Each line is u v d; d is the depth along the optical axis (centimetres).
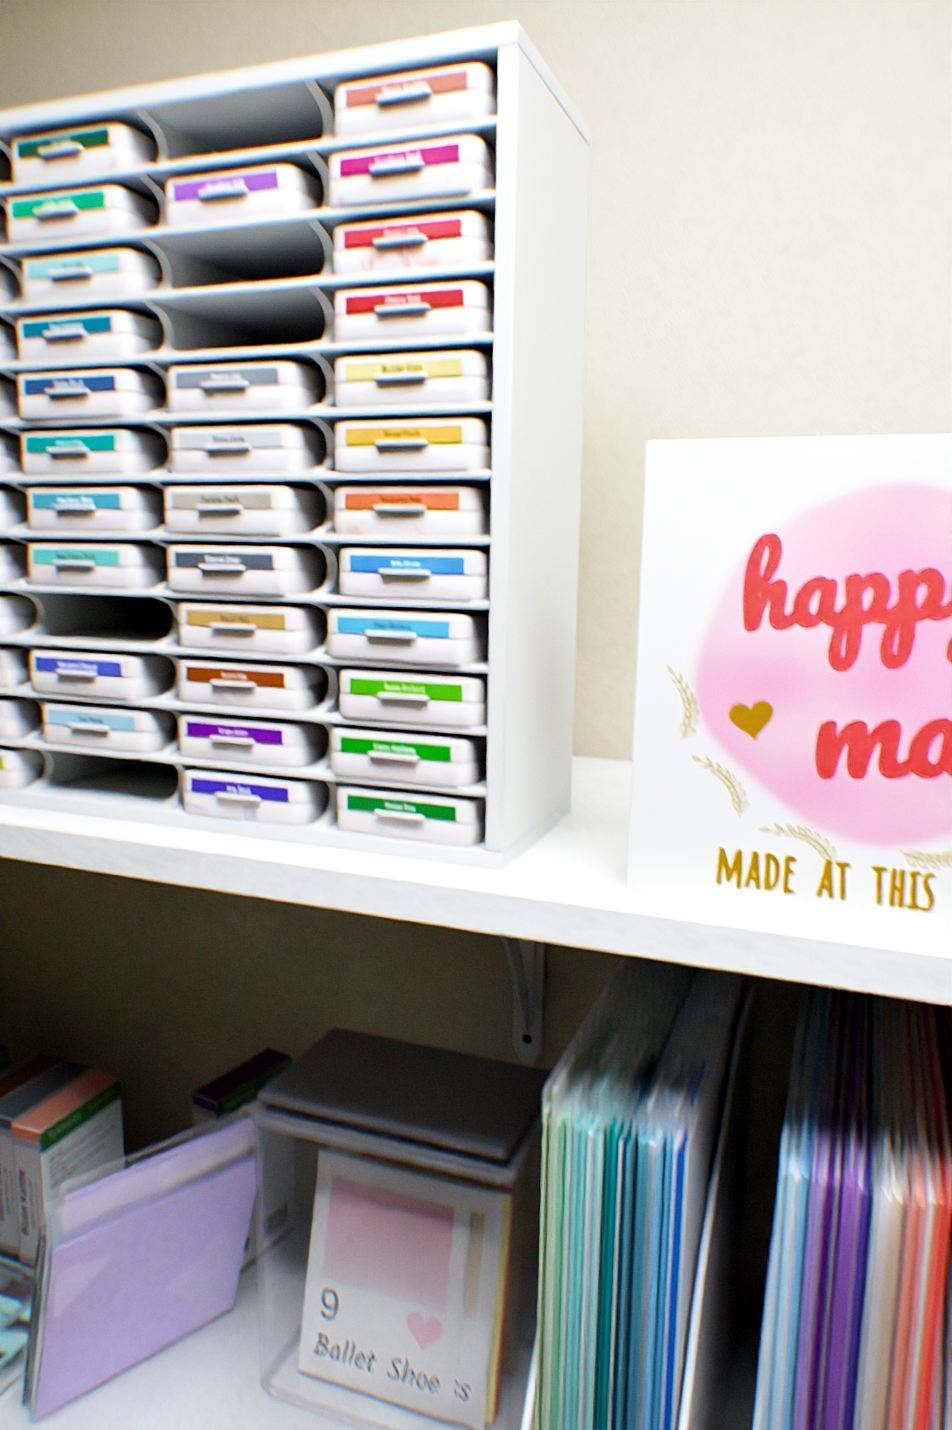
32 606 54.2
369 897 43.9
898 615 36.9
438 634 43.5
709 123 60.5
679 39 60.4
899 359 58.7
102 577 49.6
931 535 36.2
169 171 45.5
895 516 36.5
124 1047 87.4
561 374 47.2
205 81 43.8
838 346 59.7
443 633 43.4
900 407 59.0
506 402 41.1
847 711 38.0
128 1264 61.5
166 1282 64.8
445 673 45.4
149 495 49.3
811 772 38.7
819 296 59.7
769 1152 68.3
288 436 45.2
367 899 44.0
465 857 44.8
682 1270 44.6
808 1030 52.0
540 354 44.1
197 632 48.1
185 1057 85.2
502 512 41.9
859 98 57.5
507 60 39.2
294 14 68.6
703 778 40.3
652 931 39.6
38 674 51.9
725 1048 54.9
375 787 46.8
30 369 49.8
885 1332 41.4
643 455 64.6
